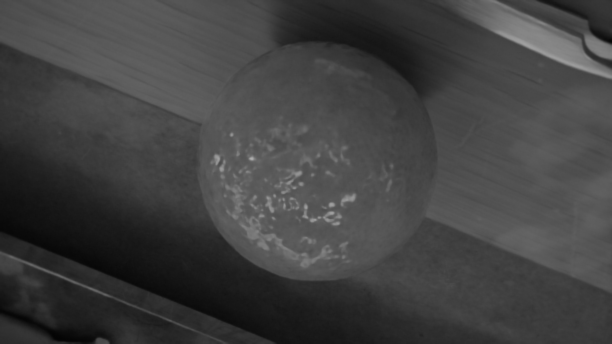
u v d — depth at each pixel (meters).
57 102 1.783
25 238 2.091
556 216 0.333
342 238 0.271
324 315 2.010
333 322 2.018
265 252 0.278
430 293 1.880
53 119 1.816
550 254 0.346
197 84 0.333
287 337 2.094
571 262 0.346
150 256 2.024
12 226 2.074
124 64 0.335
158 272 2.054
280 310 2.036
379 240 0.276
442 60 0.301
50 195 1.971
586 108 0.300
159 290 2.096
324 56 0.278
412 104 0.280
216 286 2.036
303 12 0.302
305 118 0.266
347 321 2.004
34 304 1.795
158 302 1.734
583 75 0.292
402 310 1.936
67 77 1.733
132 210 1.937
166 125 1.752
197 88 0.334
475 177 0.330
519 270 1.775
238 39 0.315
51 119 1.818
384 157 0.268
